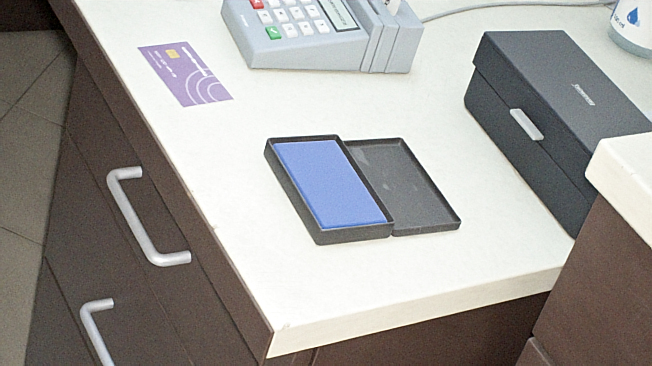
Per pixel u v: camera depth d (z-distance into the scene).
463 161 1.061
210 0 1.141
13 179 2.018
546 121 1.032
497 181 1.053
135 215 1.022
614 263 0.854
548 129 1.031
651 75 1.315
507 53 1.077
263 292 0.847
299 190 0.932
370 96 1.097
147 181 1.066
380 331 0.918
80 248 1.219
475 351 1.019
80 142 1.191
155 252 0.994
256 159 0.967
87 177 1.185
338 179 0.956
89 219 1.191
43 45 2.348
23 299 1.815
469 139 1.093
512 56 1.075
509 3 1.336
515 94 1.065
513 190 1.050
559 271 0.992
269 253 0.882
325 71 1.106
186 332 1.028
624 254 0.845
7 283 1.831
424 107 1.112
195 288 1.005
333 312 0.854
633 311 0.843
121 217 1.123
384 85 1.120
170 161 0.933
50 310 1.313
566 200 1.017
